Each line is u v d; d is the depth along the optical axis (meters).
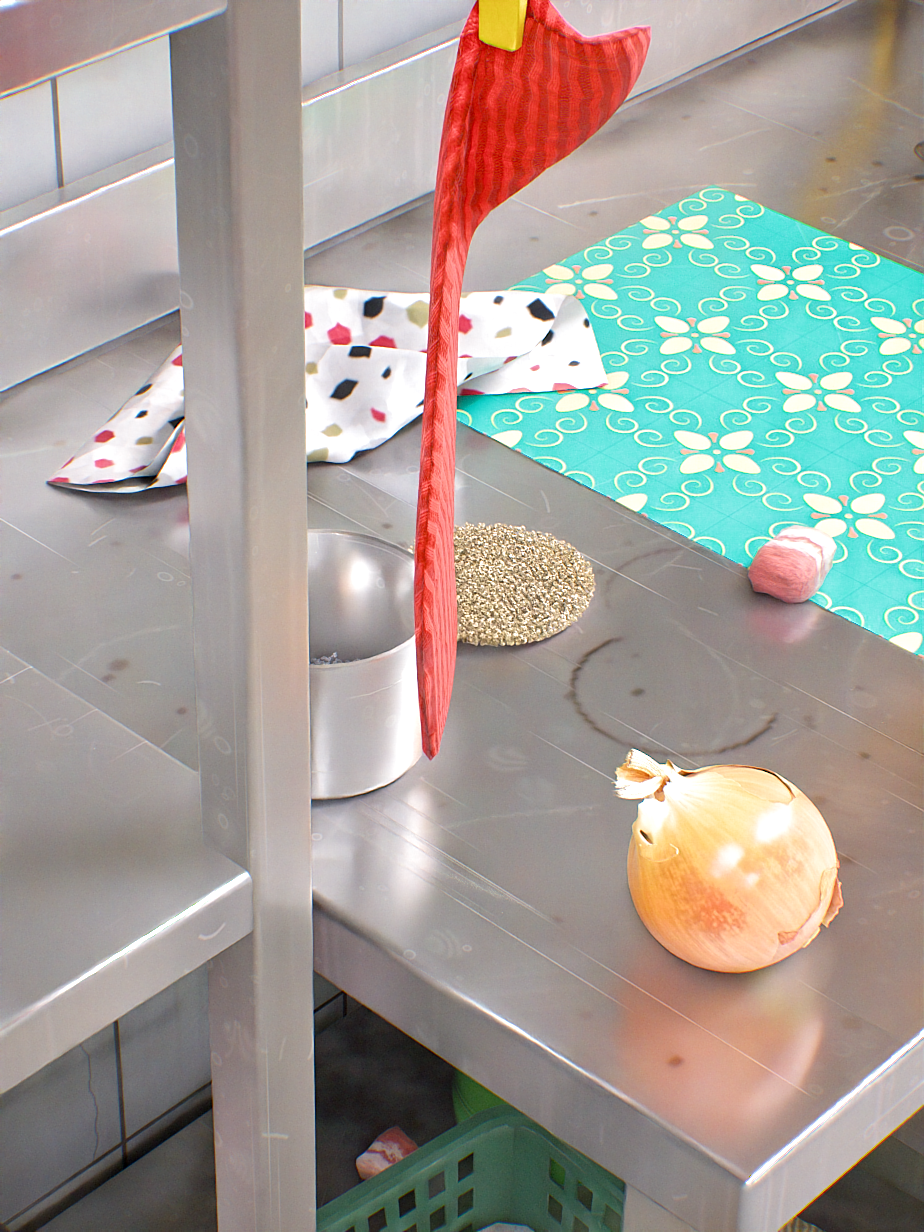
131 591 1.337
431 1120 1.902
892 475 1.430
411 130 1.626
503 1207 1.795
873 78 1.803
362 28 1.605
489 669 1.294
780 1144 1.061
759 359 1.518
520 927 1.154
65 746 1.112
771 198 1.669
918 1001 1.125
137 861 1.058
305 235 1.596
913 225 1.646
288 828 1.056
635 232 1.630
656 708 1.273
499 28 0.763
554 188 1.673
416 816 1.209
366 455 1.436
